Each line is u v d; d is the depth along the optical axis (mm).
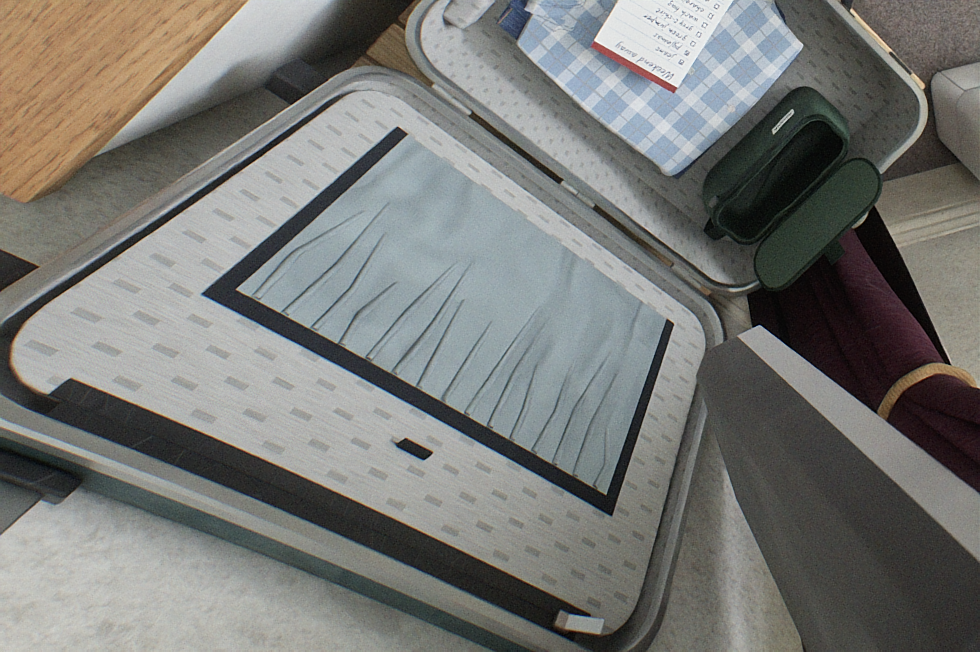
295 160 546
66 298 412
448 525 481
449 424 516
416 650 462
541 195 710
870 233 1165
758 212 861
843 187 754
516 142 691
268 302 477
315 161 557
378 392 495
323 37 741
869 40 727
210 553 422
